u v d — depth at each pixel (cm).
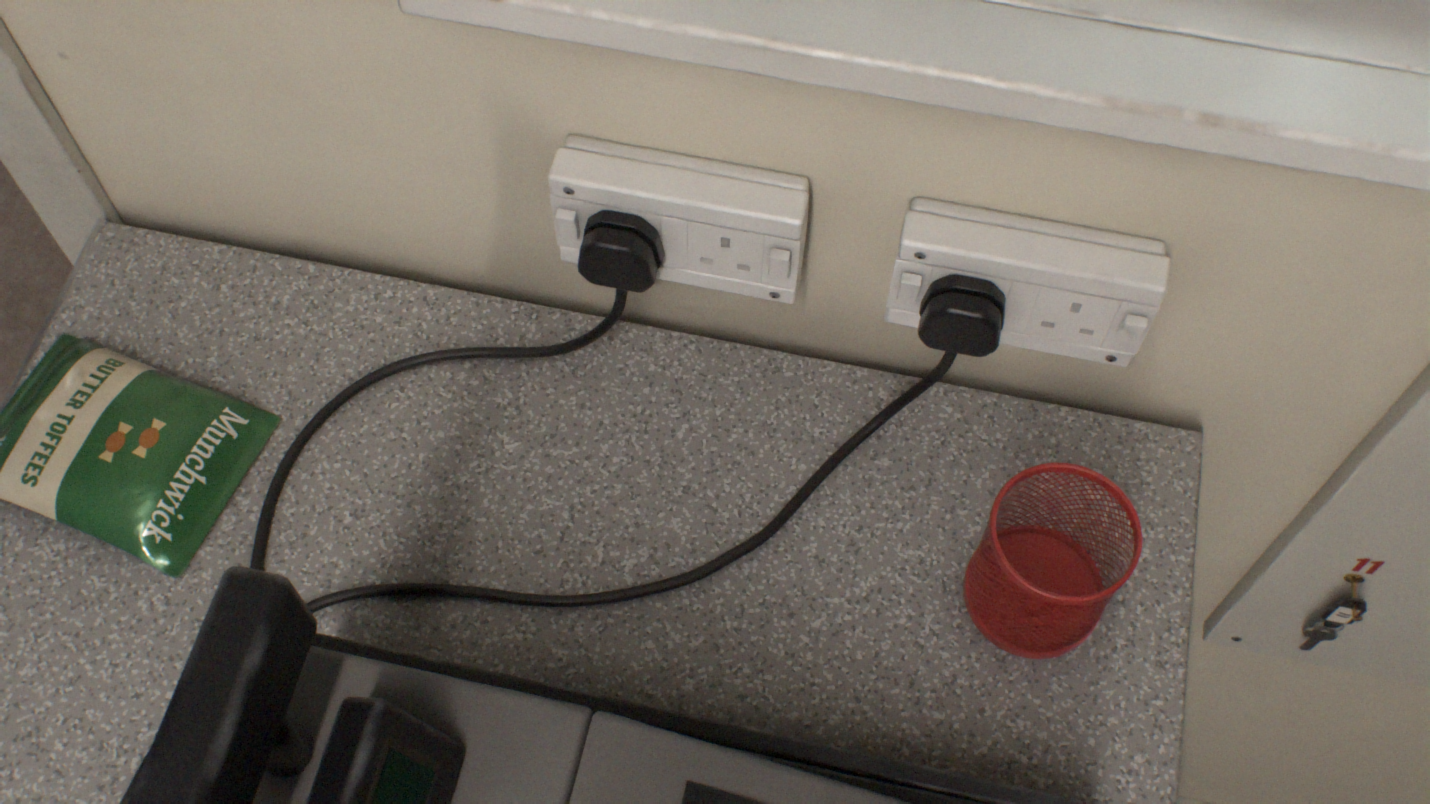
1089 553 87.4
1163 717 84.1
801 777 66.2
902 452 92.3
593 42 69.2
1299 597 111.5
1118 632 86.6
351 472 91.4
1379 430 90.8
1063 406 94.0
